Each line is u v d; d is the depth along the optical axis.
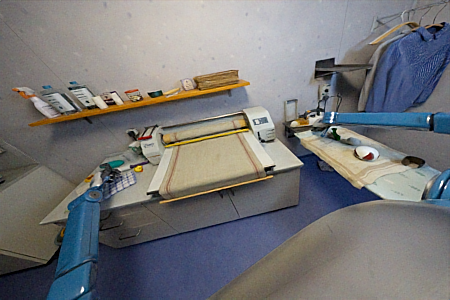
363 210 0.095
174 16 0.824
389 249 0.063
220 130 1.090
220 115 1.236
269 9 0.877
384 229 0.073
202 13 0.837
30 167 1.177
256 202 1.032
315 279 0.062
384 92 0.964
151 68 0.952
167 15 0.817
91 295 0.328
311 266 0.068
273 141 1.073
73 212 0.534
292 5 0.885
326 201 1.223
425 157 1.219
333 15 0.951
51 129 1.069
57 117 0.865
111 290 0.928
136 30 0.831
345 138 0.894
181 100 1.106
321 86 1.199
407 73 0.948
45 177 1.211
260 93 1.181
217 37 0.915
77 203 0.566
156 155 0.992
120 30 0.820
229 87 0.891
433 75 0.950
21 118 0.994
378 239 0.069
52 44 0.806
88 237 0.463
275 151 0.966
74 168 1.297
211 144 1.024
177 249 1.079
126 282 0.952
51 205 1.187
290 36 0.980
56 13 0.742
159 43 0.883
